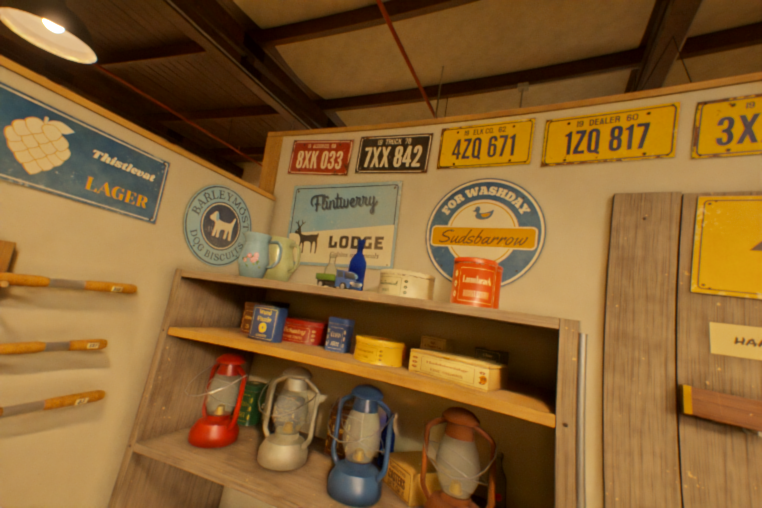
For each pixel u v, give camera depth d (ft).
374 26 12.024
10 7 10.169
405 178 4.676
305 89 16.877
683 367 3.255
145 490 3.999
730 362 3.165
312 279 4.962
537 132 4.130
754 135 3.432
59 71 18.114
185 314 4.154
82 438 3.615
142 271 3.896
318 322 4.057
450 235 4.281
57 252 3.315
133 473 3.871
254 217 5.153
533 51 12.729
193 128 23.163
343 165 5.087
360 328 4.538
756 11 11.065
